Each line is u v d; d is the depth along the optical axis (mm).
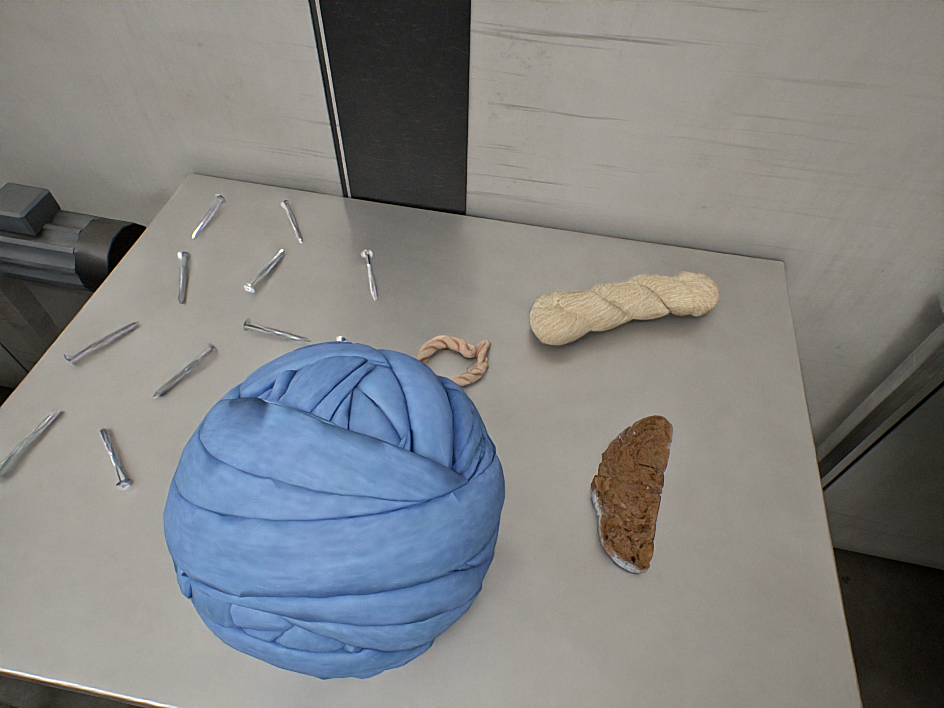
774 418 701
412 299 803
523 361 744
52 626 551
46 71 873
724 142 751
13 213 846
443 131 812
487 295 810
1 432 669
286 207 896
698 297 759
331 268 835
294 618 389
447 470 417
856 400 1068
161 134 917
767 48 661
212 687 523
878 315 913
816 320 944
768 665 543
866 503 1315
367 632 393
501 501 474
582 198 854
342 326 772
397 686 526
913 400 1040
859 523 1384
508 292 814
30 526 606
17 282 983
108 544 596
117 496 626
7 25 829
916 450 1142
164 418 684
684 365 745
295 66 787
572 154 804
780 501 639
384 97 791
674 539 611
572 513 625
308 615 386
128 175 997
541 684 529
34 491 628
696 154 770
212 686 524
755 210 815
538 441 675
